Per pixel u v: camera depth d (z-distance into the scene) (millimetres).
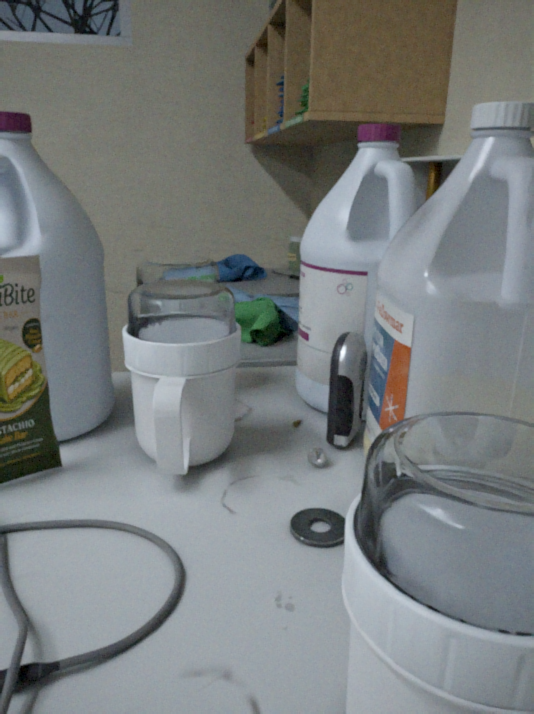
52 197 499
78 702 279
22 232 498
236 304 1159
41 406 463
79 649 310
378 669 206
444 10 942
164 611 331
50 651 308
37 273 444
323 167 1839
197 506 443
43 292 489
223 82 1861
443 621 174
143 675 294
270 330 1162
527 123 371
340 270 553
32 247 479
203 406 473
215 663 302
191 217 1981
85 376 538
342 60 943
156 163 1909
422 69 966
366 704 218
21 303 433
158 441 439
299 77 1167
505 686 172
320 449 501
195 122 1886
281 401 647
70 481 475
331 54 937
